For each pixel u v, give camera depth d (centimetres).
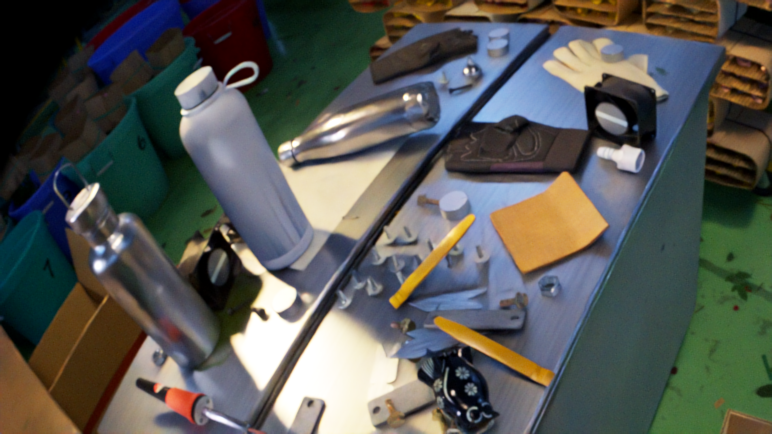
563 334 60.1
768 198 170.8
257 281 65.8
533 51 88.1
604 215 67.0
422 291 63.3
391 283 64.0
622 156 67.8
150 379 60.5
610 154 68.9
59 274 146.7
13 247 135.9
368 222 68.6
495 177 70.7
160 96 172.3
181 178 198.9
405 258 65.5
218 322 62.2
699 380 145.1
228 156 49.2
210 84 43.2
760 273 158.5
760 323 151.6
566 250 64.2
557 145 70.8
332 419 57.0
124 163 161.9
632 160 67.7
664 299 107.6
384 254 65.3
